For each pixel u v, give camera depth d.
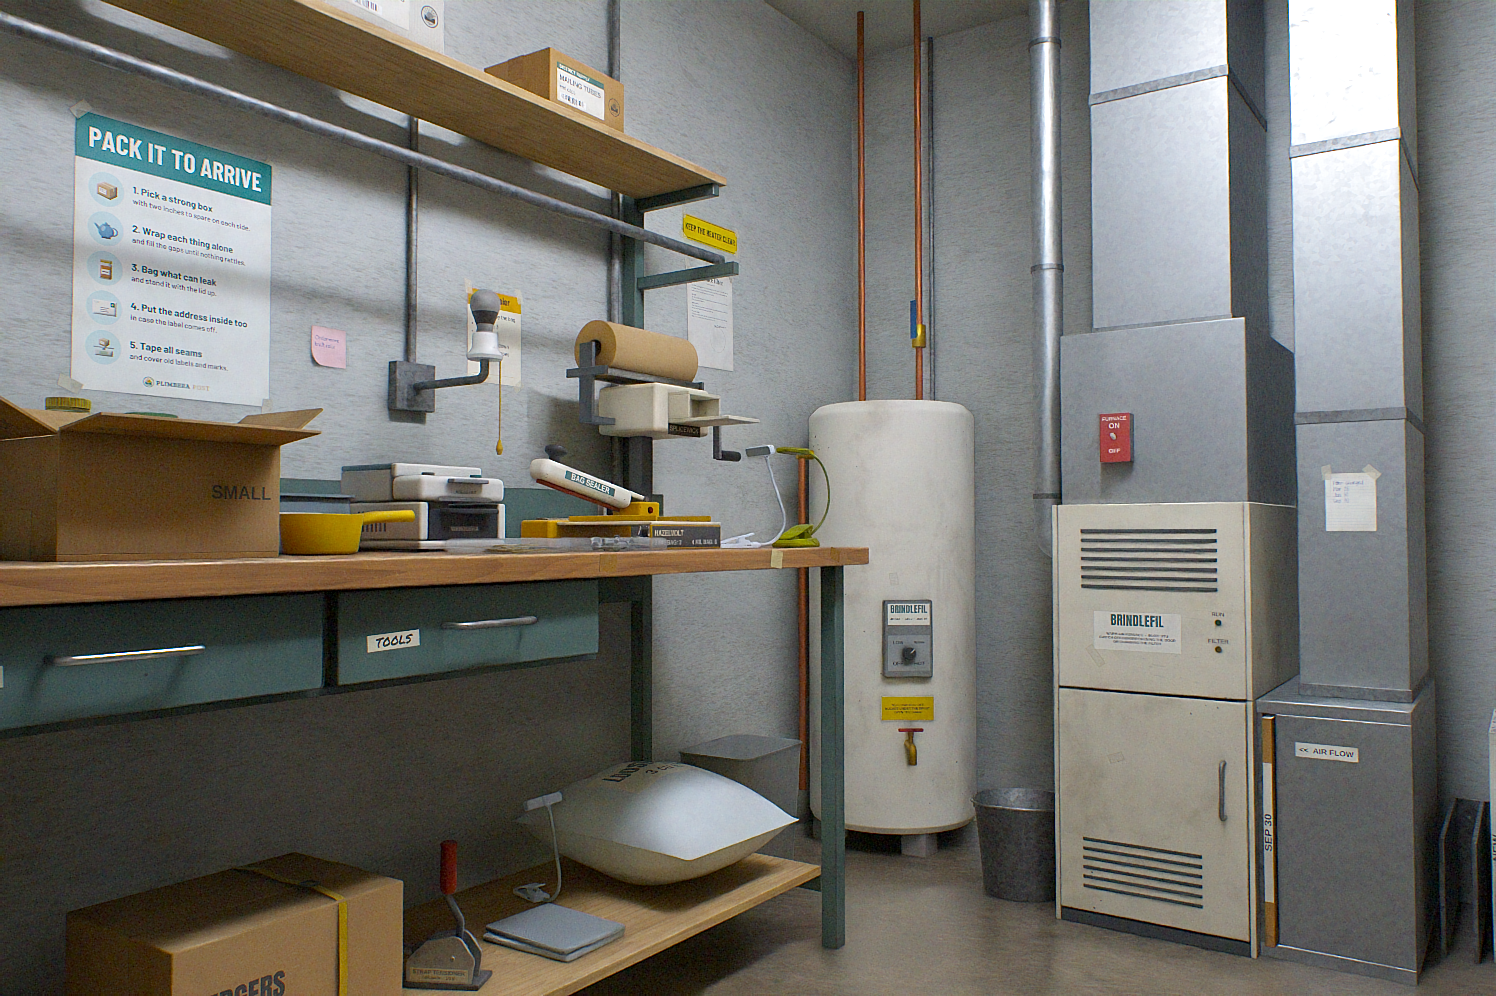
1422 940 2.414
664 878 2.271
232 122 2.058
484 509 1.942
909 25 3.677
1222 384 2.554
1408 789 2.313
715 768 2.868
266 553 1.482
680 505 3.113
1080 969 2.386
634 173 2.699
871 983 2.313
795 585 3.587
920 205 3.438
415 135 2.369
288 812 2.121
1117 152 2.807
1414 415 2.601
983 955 2.465
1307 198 2.572
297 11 1.859
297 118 1.820
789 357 3.586
